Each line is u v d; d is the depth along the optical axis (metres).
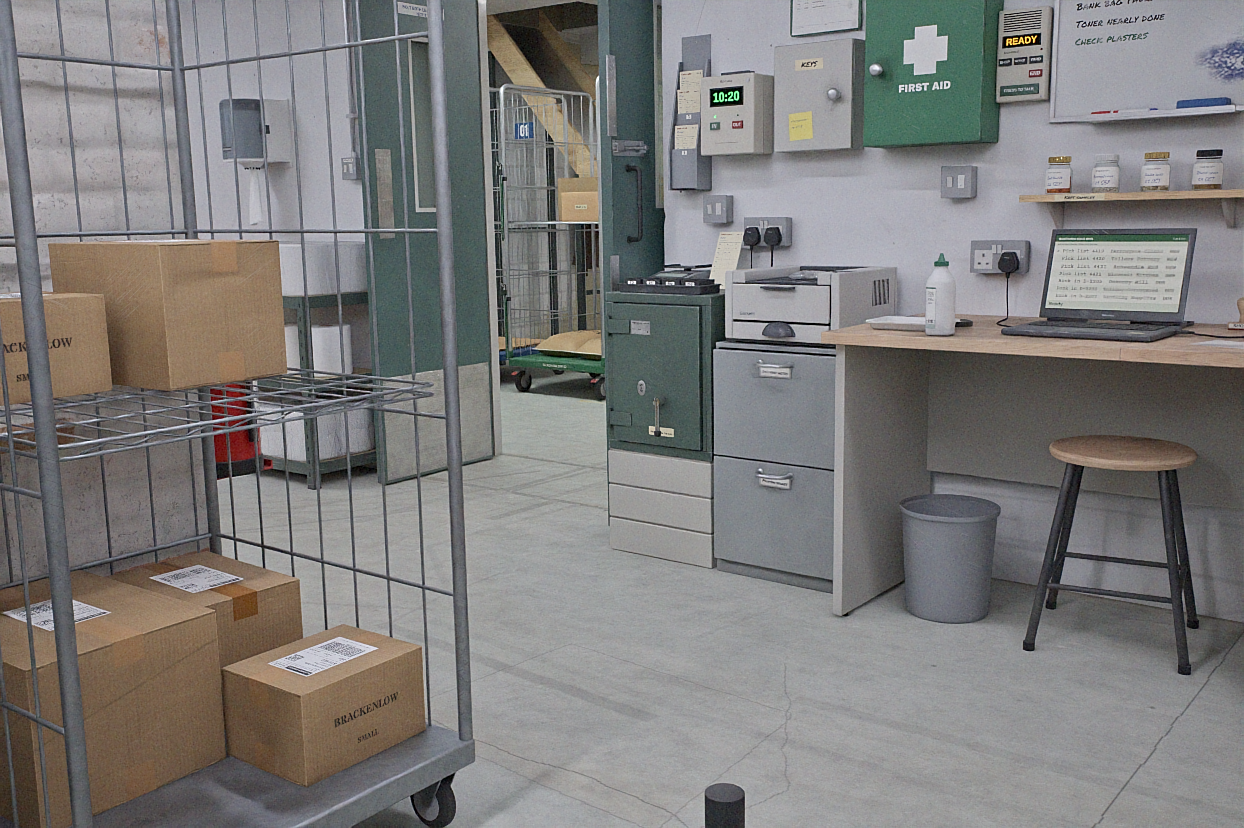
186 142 2.287
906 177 3.390
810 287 3.186
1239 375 2.884
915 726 2.445
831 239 3.560
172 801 1.845
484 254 4.994
